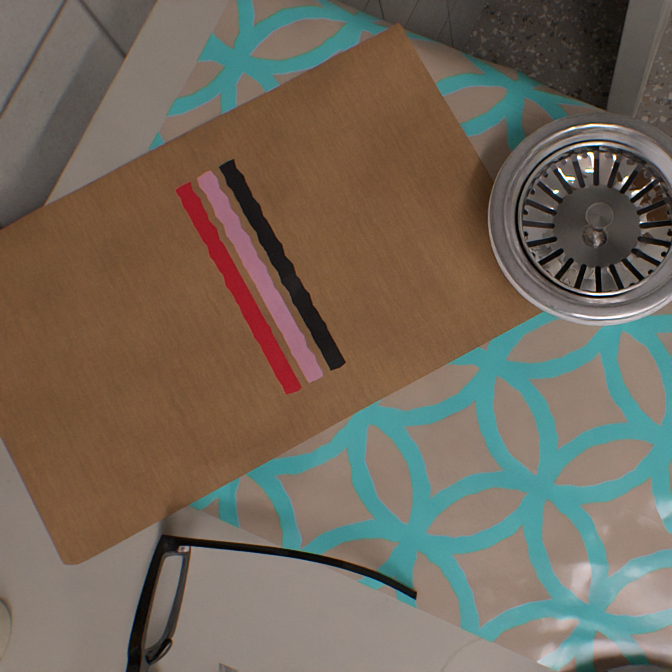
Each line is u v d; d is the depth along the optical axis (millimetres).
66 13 625
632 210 541
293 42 614
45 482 568
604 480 573
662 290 514
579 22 1593
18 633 557
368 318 585
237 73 612
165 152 600
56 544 563
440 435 577
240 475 570
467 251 594
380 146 604
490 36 1587
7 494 569
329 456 573
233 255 592
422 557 566
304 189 599
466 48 1583
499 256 516
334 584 564
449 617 560
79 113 682
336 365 580
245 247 593
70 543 562
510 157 524
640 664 539
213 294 587
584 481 573
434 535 568
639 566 565
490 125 606
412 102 608
